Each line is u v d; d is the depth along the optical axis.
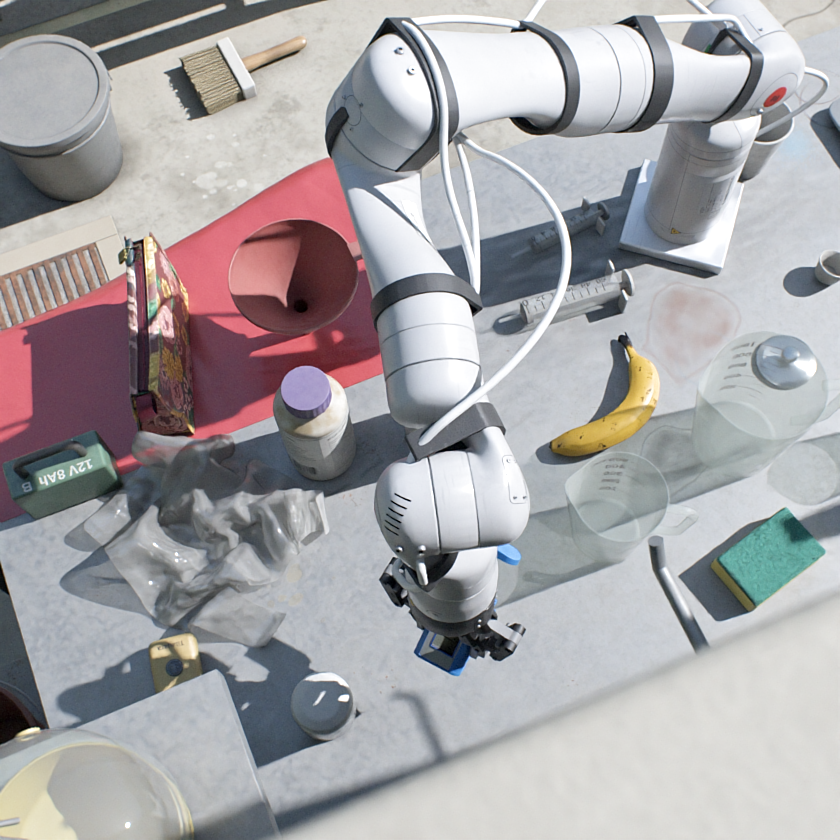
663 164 1.274
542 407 1.310
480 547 0.783
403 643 1.210
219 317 1.359
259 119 2.510
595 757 0.125
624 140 1.446
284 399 1.125
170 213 2.422
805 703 0.126
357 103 0.848
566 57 0.920
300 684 1.138
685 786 0.123
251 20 2.615
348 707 1.129
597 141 1.446
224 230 1.399
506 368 0.779
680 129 1.199
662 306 1.356
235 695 1.192
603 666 1.197
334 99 0.881
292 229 1.262
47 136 2.209
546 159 1.437
